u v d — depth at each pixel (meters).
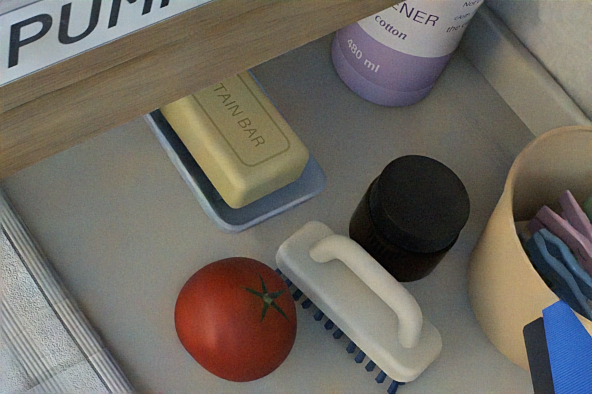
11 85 0.156
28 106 0.165
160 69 0.182
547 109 0.684
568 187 0.637
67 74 0.164
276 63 0.679
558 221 0.588
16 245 0.551
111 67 0.173
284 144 0.599
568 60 0.670
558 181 0.632
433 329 0.569
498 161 0.685
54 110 0.170
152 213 0.597
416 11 0.605
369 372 0.581
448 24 0.614
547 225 0.596
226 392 0.552
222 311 0.513
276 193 0.621
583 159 0.617
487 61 0.710
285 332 0.526
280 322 0.526
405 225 0.574
